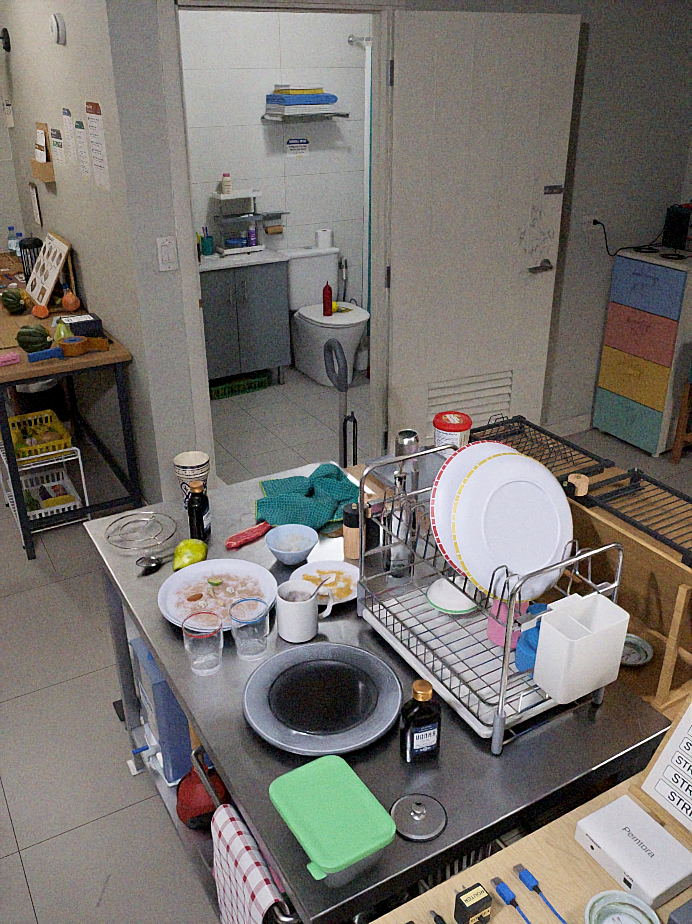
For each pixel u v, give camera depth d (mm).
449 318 3535
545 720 1377
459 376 3678
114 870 2019
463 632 1565
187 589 1711
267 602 1660
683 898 1075
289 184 4966
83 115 3047
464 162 3266
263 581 1728
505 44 3128
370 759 1303
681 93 3868
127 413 3281
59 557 3326
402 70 3023
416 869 1133
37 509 3505
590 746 1323
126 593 1721
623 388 4156
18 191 4668
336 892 1091
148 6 2584
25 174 4357
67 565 3272
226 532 1944
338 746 1300
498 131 3265
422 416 3691
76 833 2119
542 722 1373
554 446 2373
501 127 3263
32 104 3808
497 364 3730
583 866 1122
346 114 4732
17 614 2979
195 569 1760
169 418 3174
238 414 4675
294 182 4977
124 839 2102
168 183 2831
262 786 1256
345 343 4875
